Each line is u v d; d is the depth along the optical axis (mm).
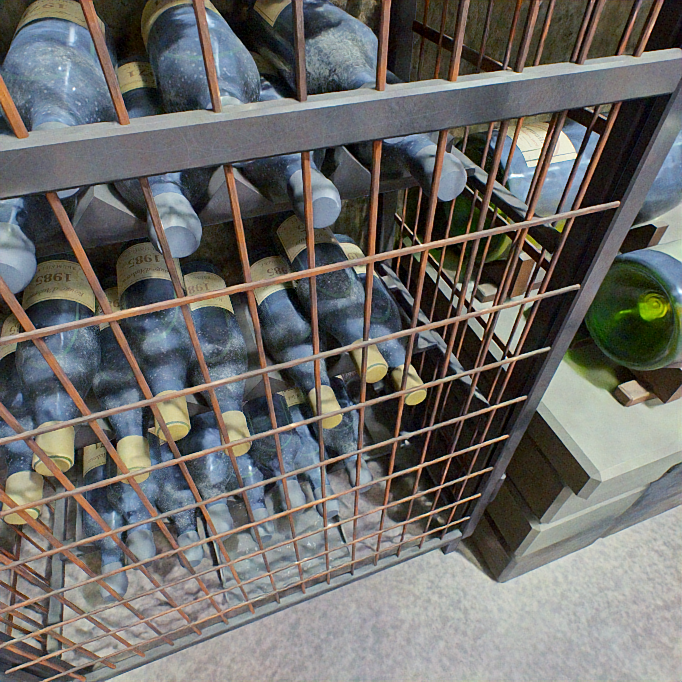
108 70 177
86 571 425
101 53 172
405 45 574
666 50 263
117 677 738
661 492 739
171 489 705
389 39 579
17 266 286
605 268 374
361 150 429
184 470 371
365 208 767
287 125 210
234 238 721
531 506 656
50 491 953
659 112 287
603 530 810
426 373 883
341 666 747
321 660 753
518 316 502
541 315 439
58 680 623
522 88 238
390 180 452
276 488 777
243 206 411
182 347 500
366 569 714
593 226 362
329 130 218
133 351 492
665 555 865
